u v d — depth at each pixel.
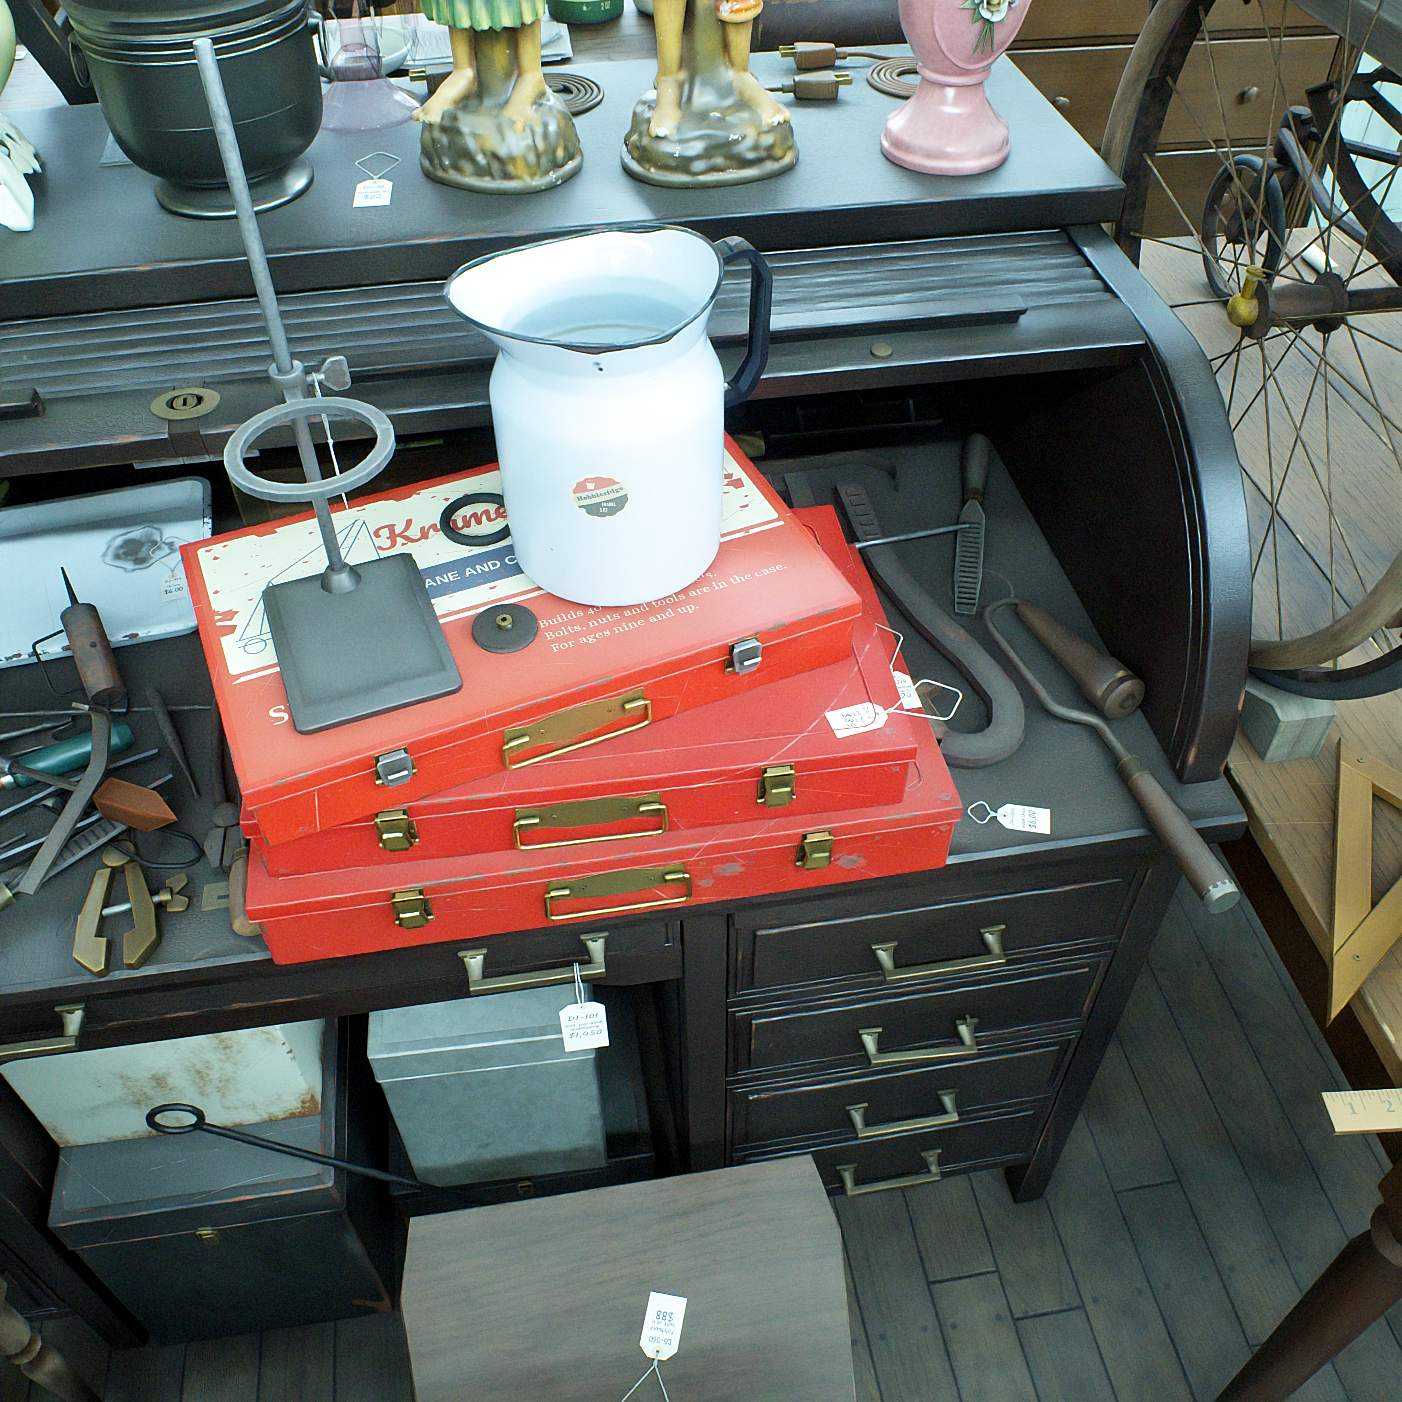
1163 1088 1.667
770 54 1.317
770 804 0.889
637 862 0.904
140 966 0.918
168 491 1.289
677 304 0.851
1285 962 1.084
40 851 0.958
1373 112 2.887
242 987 0.984
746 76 1.083
